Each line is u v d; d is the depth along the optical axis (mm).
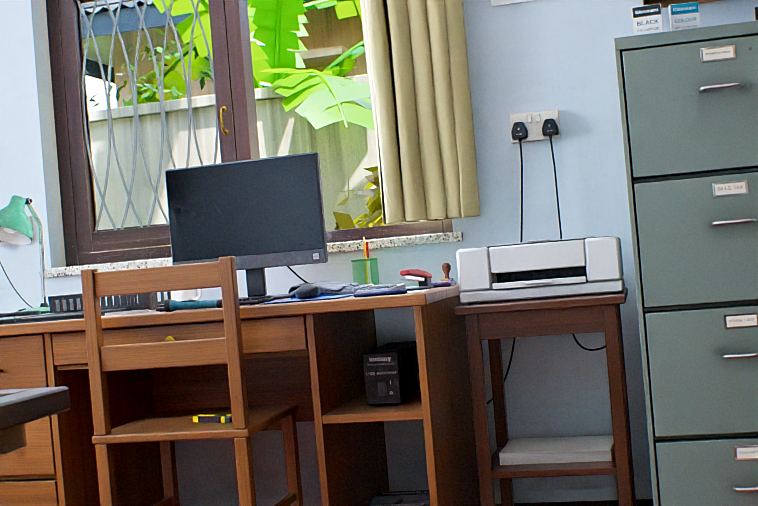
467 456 3003
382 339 3282
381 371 2710
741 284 2427
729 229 2432
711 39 2441
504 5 3174
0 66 3605
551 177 3147
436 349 2701
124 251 3602
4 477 2885
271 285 3370
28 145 3581
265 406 2989
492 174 3190
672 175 2587
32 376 2833
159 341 2739
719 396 2443
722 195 2434
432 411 2590
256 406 3005
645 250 2480
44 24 3648
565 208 3138
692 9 2572
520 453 2805
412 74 3114
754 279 2420
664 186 2467
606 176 3107
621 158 3095
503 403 3082
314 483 3344
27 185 3584
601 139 3109
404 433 3269
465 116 3096
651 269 2477
